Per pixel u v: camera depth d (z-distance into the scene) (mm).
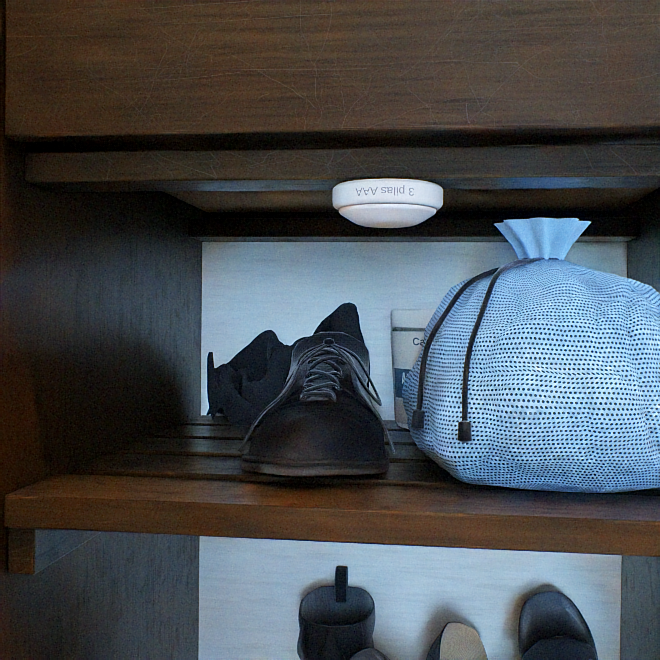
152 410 788
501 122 470
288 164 515
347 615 916
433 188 508
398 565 931
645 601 792
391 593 933
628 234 833
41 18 503
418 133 485
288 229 876
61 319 594
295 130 485
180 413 875
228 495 521
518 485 532
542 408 494
